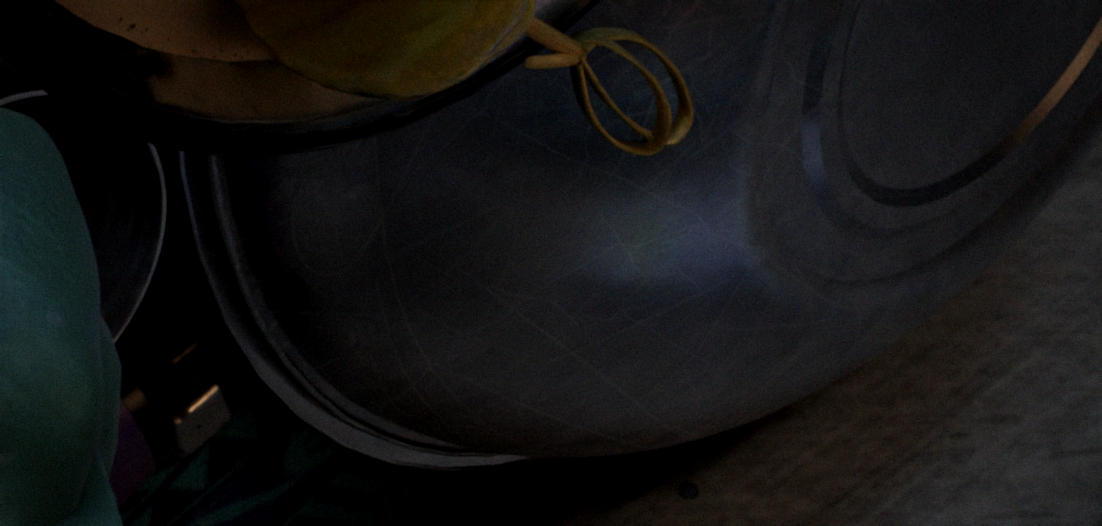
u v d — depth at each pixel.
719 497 0.560
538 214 0.388
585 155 0.380
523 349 0.416
